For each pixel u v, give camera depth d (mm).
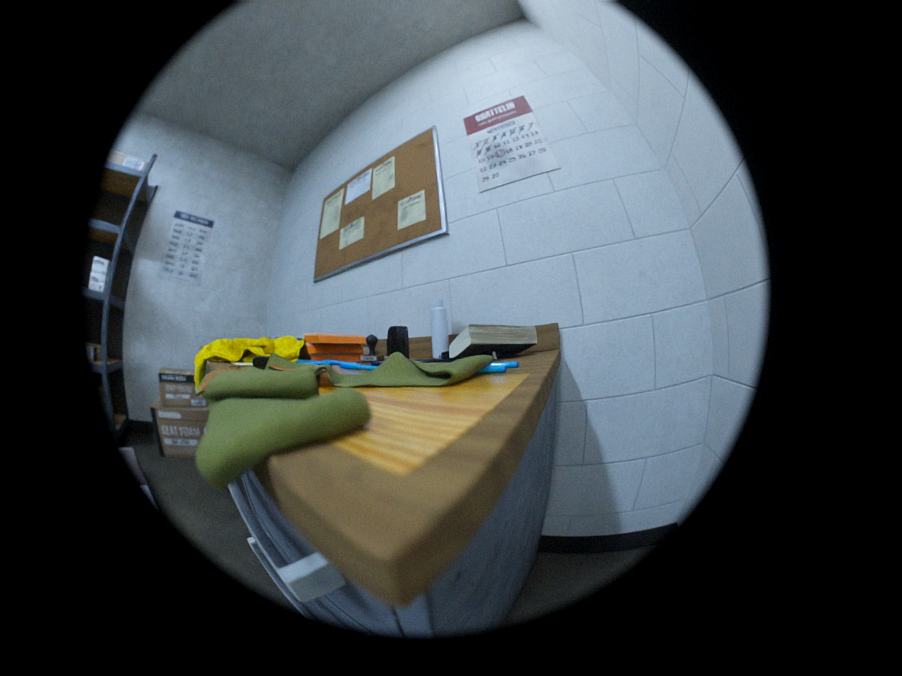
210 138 1306
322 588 54
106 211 470
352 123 1511
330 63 1069
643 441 347
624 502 309
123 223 518
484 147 777
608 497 348
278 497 55
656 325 398
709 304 292
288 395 130
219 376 183
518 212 677
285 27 651
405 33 918
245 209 1720
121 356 592
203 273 1352
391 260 961
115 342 564
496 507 107
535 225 640
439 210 833
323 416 88
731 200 144
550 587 210
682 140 240
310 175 1762
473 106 842
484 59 849
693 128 177
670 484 235
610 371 458
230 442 56
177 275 1139
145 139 668
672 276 380
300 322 1376
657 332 394
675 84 150
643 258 439
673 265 380
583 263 545
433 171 883
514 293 653
